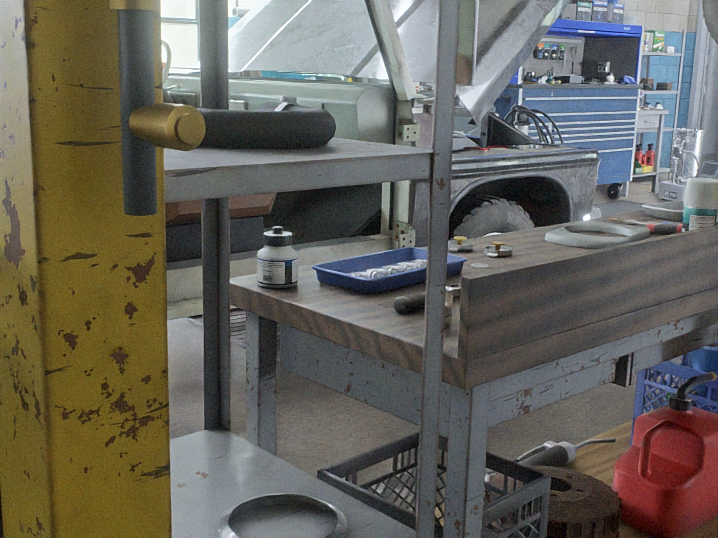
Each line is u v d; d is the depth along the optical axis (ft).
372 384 5.344
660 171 35.672
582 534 6.441
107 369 2.207
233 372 12.707
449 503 4.682
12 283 2.170
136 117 1.899
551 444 8.395
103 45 2.052
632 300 5.223
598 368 5.648
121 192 2.148
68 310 2.111
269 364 5.845
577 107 27.597
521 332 4.554
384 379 5.261
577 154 13.799
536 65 29.365
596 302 4.970
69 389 2.149
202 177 3.155
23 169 2.036
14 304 2.178
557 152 13.528
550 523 6.448
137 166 1.950
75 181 2.066
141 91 1.918
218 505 4.643
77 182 2.070
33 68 1.957
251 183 3.299
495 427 11.028
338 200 12.657
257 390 5.834
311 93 11.814
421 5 13.540
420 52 12.597
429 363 4.123
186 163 3.250
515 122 17.148
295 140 3.819
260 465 5.112
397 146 4.125
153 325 2.272
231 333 14.445
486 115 15.361
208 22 5.094
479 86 12.035
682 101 38.495
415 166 3.852
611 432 9.086
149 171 1.964
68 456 2.179
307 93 11.869
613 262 5.013
